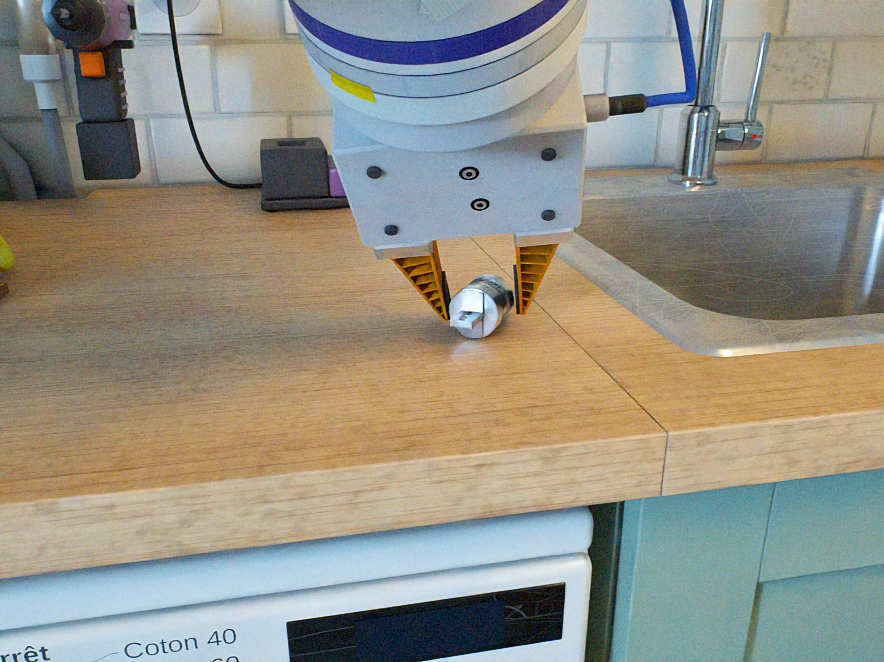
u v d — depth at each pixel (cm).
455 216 34.2
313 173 73.1
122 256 59.4
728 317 45.5
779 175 90.7
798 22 94.9
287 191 73.2
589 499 33.3
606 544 40.7
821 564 40.4
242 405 35.4
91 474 29.9
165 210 74.9
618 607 40.2
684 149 84.3
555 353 41.1
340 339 43.1
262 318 46.3
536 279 41.0
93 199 80.1
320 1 22.2
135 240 64.0
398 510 31.5
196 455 31.2
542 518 35.8
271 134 87.1
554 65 24.9
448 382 37.7
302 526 30.9
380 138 27.0
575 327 44.7
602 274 53.1
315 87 86.2
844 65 98.2
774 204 84.2
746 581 39.7
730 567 39.1
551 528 35.7
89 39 59.8
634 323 45.3
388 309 47.7
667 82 94.3
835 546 40.1
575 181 32.3
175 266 56.8
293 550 33.7
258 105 85.7
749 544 38.8
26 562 29.0
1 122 81.3
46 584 31.7
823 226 86.3
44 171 83.7
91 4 59.0
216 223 69.7
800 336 42.2
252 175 88.3
